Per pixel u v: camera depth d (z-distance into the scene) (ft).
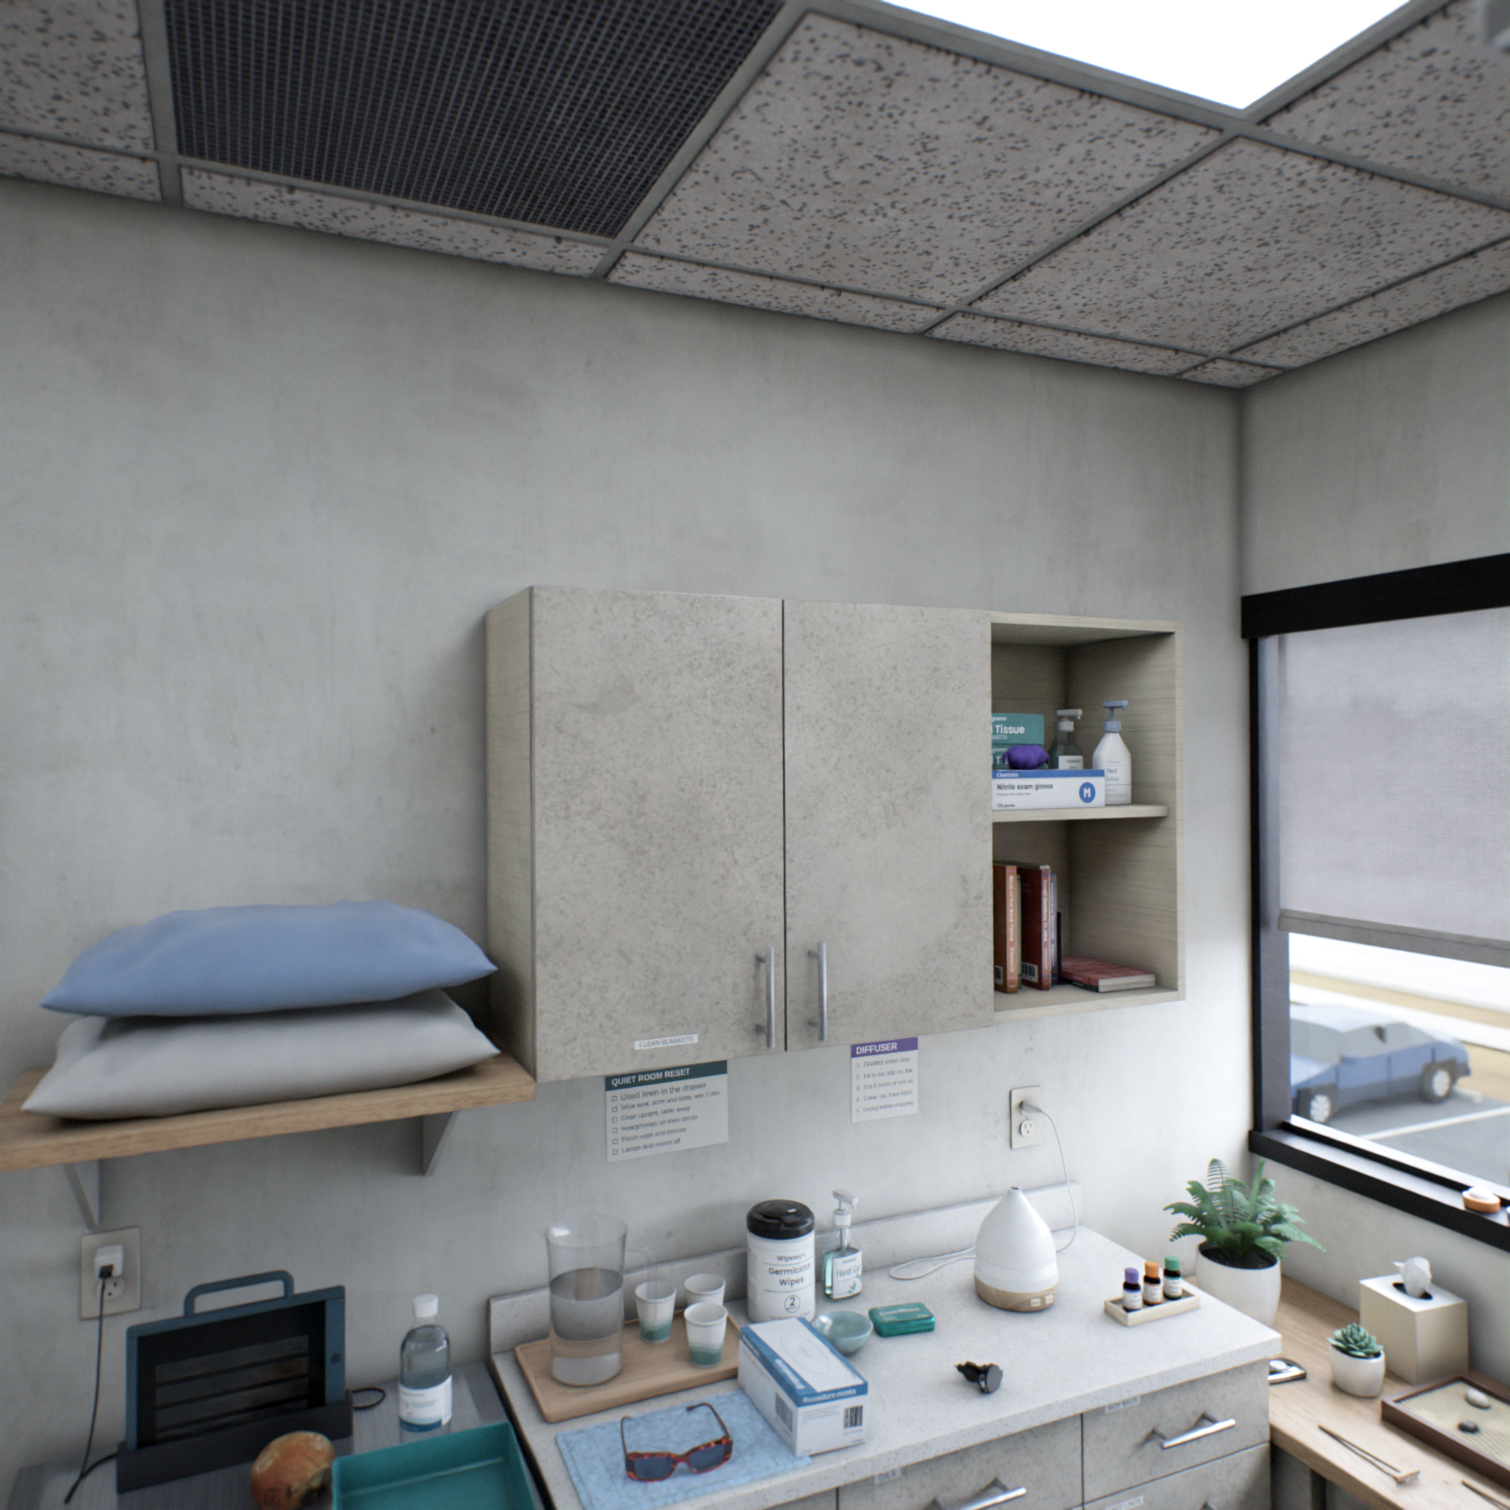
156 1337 4.847
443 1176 5.774
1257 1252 7.320
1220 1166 7.372
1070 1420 5.511
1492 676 6.650
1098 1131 7.495
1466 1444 5.743
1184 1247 7.792
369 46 4.159
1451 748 6.872
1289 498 7.661
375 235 5.541
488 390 5.882
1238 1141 8.001
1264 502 7.844
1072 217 5.410
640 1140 6.199
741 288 6.181
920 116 4.549
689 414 6.336
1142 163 4.928
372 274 5.652
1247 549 7.976
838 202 5.242
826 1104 6.671
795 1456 4.912
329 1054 4.551
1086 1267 6.745
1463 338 6.593
